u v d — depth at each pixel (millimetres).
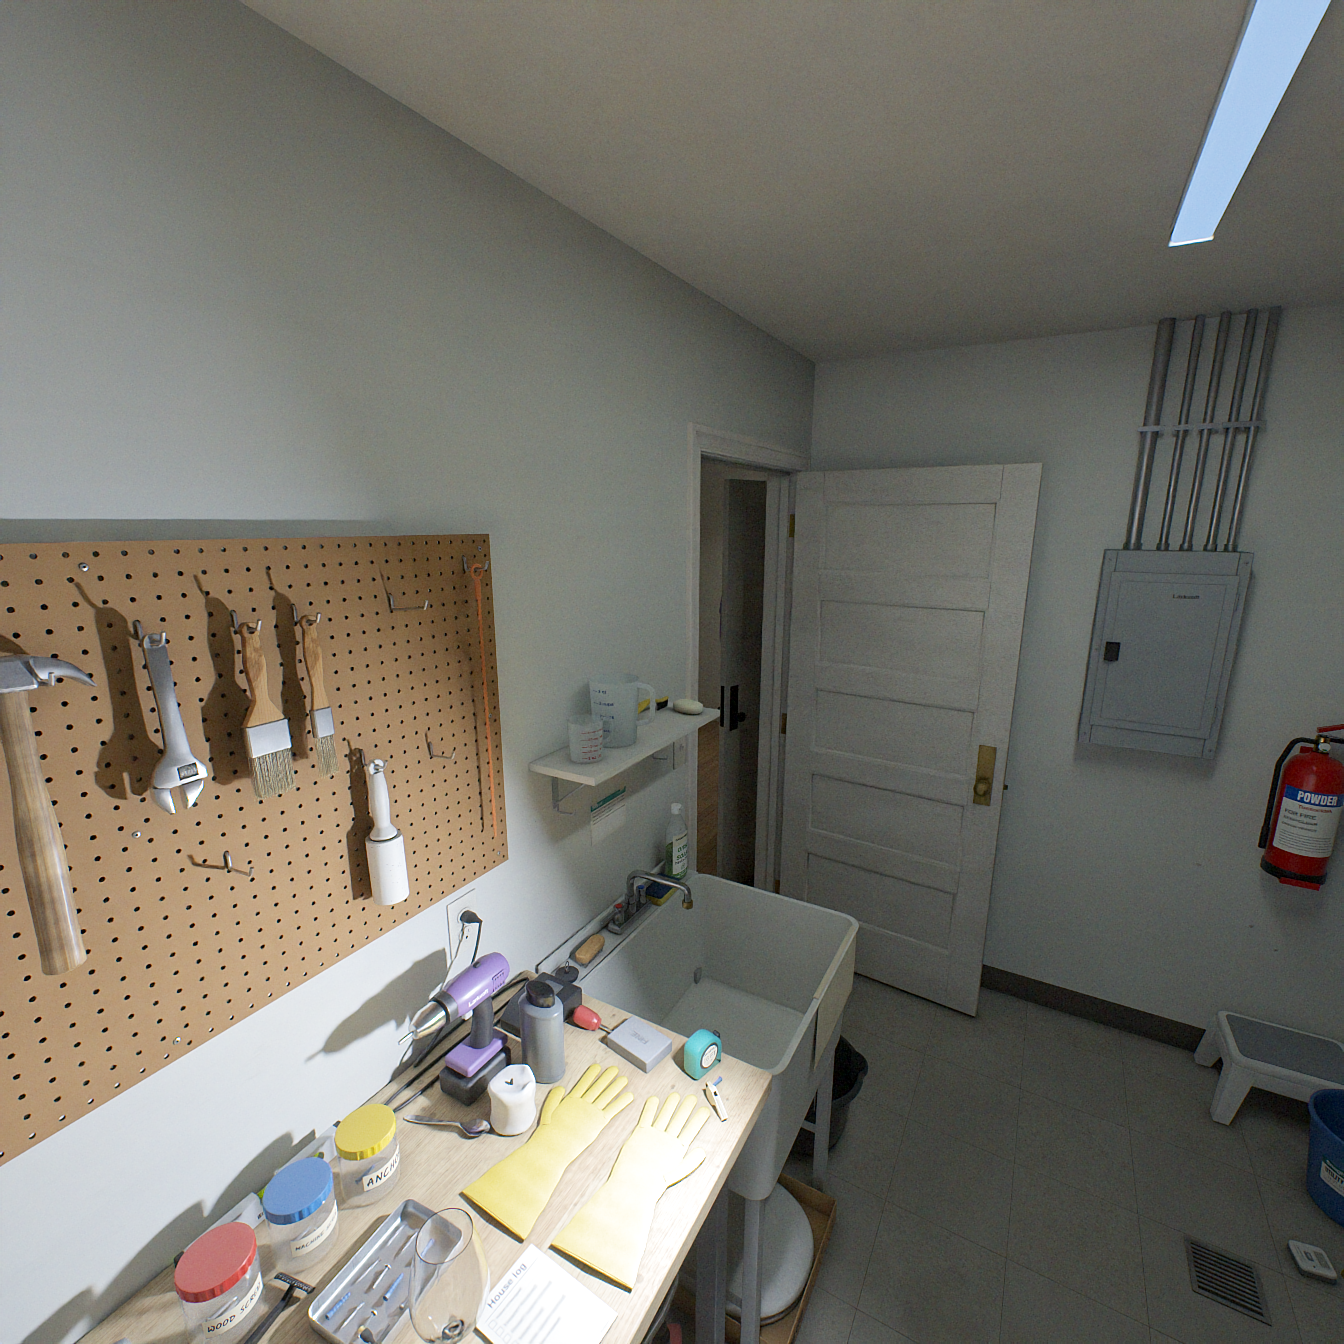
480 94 958
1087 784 2404
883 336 2209
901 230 1403
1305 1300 1636
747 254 1531
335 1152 1025
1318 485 1954
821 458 2641
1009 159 1127
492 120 1020
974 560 2263
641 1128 1065
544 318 1283
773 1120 1277
